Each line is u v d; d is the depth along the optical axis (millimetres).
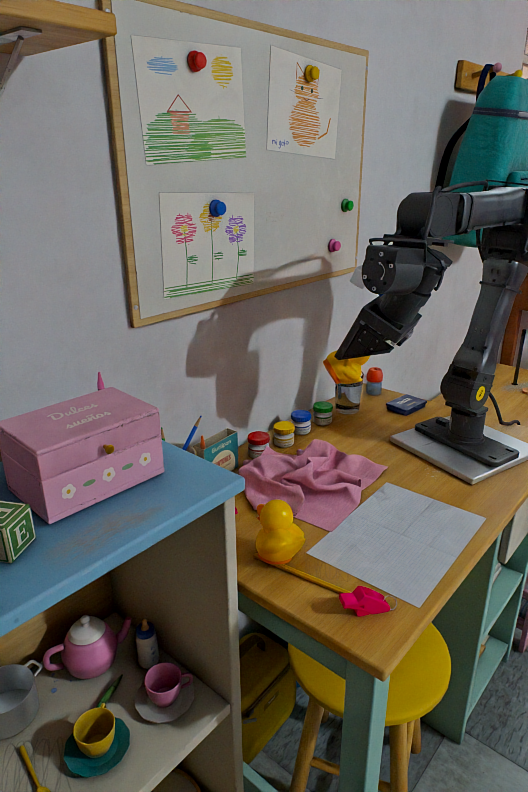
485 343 962
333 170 1081
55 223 700
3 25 483
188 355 929
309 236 1075
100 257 760
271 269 1014
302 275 1088
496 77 1293
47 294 715
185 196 825
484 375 977
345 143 1089
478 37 1423
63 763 691
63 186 696
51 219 695
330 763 965
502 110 1280
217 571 692
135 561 827
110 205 752
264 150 926
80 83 681
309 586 720
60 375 758
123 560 528
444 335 1732
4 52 600
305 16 941
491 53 1501
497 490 927
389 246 773
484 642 1289
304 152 1002
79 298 751
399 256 742
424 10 1207
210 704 765
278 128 938
